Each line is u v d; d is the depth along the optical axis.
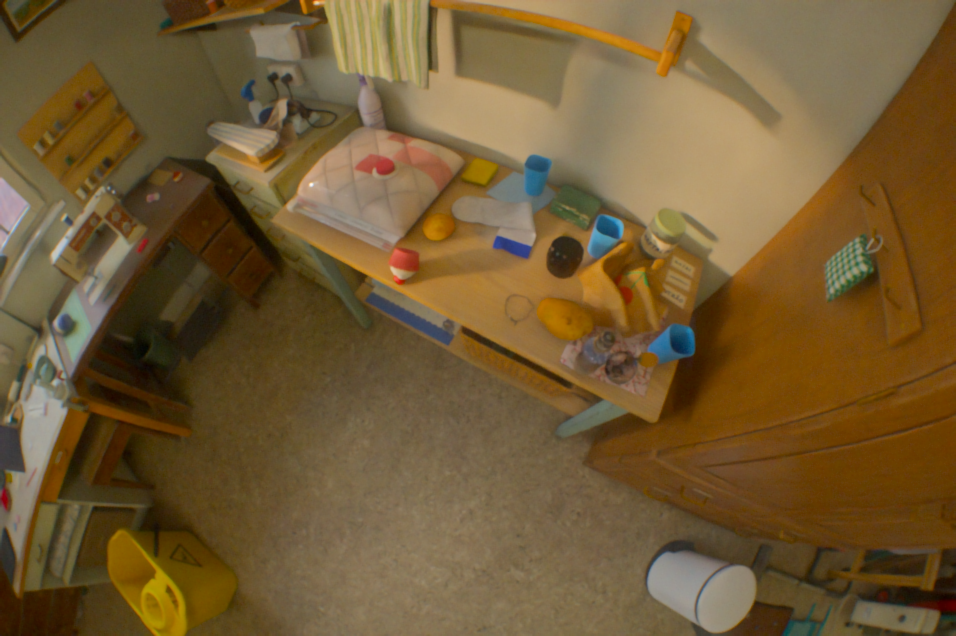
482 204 0.873
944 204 0.149
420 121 0.945
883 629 0.660
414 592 1.136
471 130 0.891
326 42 0.785
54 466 0.593
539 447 1.393
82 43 0.452
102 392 0.987
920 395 0.159
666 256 0.791
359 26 0.533
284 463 1.337
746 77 0.407
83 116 0.636
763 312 0.574
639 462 0.881
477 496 1.311
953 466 0.150
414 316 1.380
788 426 0.369
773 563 1.090
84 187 0.792
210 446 1.340
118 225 0.830
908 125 0.200
